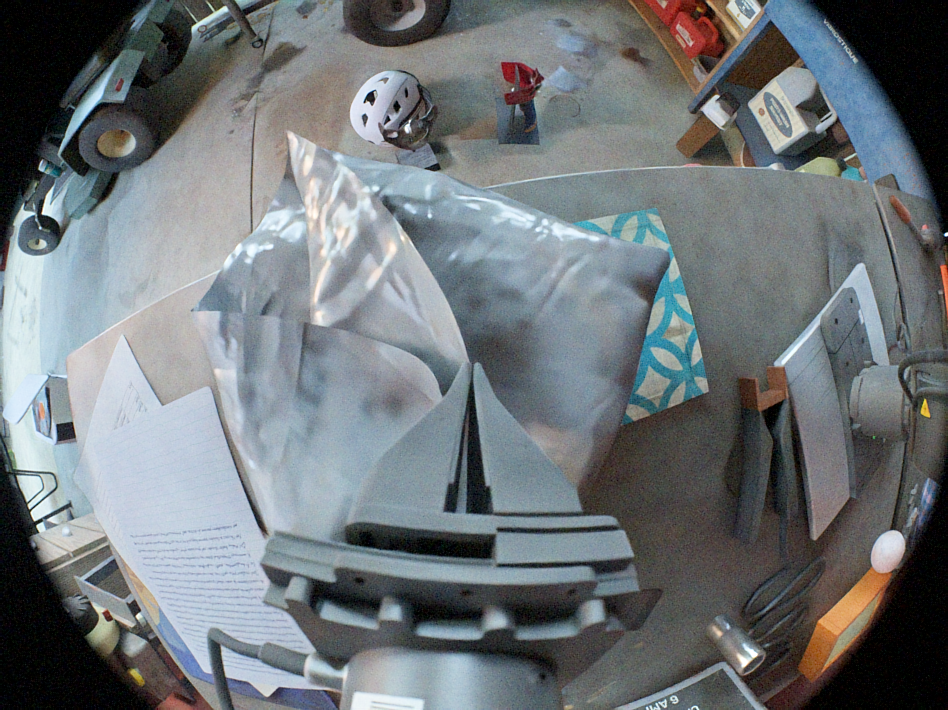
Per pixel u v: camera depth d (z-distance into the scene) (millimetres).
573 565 60
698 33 850
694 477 196
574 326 148
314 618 53
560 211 199
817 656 161
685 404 197
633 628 161
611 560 60
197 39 1040
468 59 1021
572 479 147
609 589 58
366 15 800
